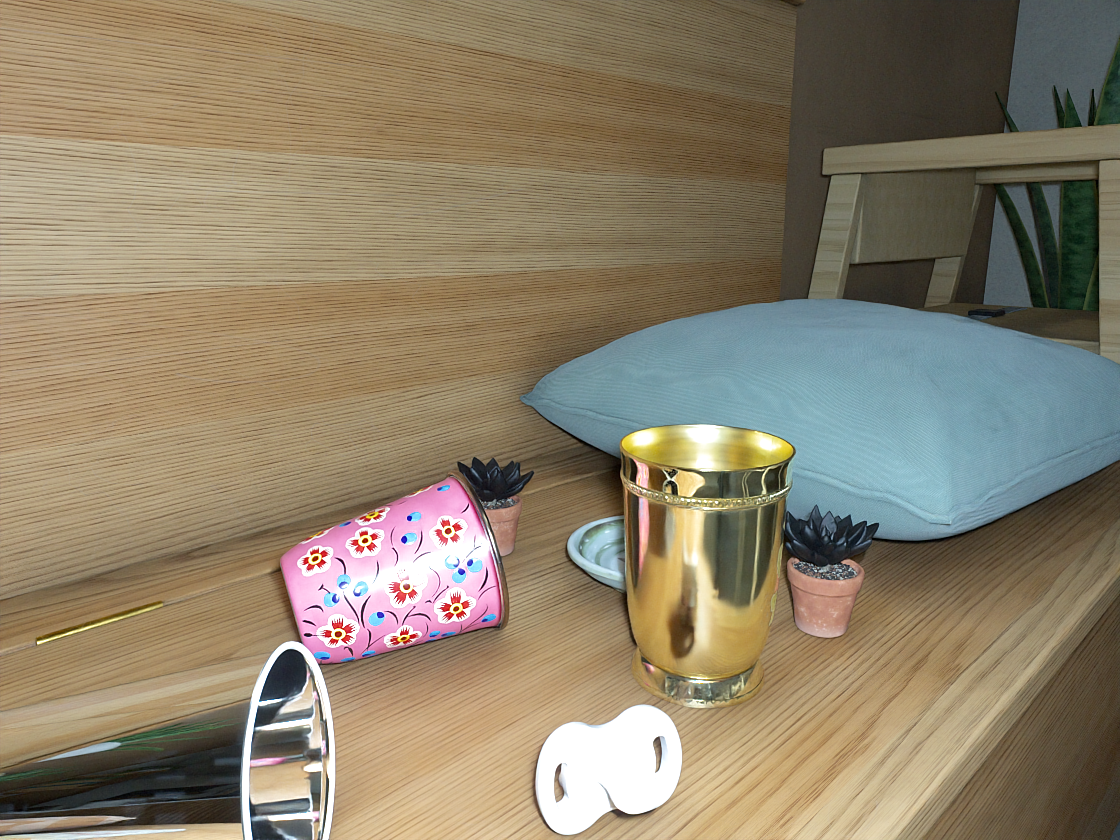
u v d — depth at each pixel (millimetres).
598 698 351
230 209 501
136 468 488
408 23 564
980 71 1628
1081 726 540
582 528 486
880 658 382
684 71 775
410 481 632
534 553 508
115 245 460
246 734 217
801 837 270
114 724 228
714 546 321
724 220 860
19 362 437
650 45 736
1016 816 449
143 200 466
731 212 866
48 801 218
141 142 461
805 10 1162
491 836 271
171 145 472
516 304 677
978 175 1283
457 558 366
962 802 367
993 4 1617
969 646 393
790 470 330
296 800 275
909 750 315
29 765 224
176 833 212
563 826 267
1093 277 1379
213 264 500
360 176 558
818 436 476
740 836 271
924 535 435
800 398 498
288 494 561
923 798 290
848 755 312
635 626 356
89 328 458
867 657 383
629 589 355
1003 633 405
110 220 456
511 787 295
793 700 349
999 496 458
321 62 526
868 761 309
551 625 416
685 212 812
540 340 703
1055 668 400
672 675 348
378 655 387
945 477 417
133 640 403
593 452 737
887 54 1351
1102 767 631
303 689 280
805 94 1199
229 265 507
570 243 708
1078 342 888
